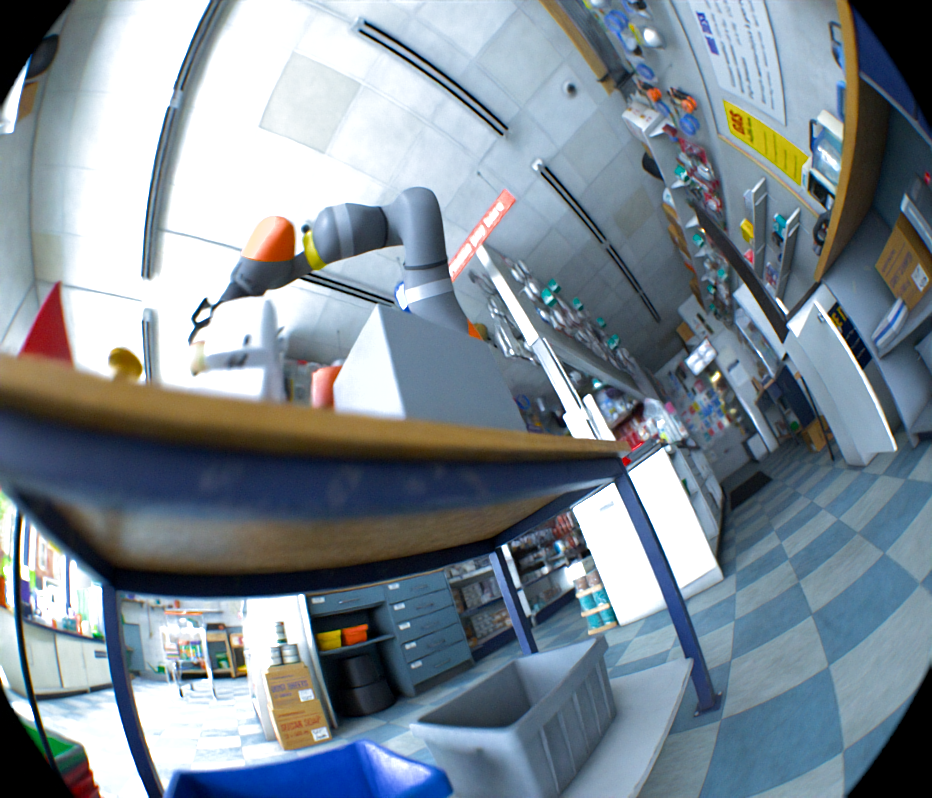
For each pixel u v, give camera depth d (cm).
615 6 98.2
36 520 10.8
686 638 55.9
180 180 150.4
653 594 140.5
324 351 349.8
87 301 156.3
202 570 46.6
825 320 67.4
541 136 234.4
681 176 209.3
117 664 22.9
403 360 44.4
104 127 76.5
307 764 31.2
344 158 202.3
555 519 474.9
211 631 373.6
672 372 749.0
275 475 24.4
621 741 37.6
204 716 130.9
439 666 204.6
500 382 59.4
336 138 187.5
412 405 40.4
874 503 43.2
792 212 112.9
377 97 173.8
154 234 163.7
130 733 15.4
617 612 164.5
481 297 373.3
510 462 47.9
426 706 151.3
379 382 44.4
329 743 106.8
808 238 110.9
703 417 664.6
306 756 32.5
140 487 15.4
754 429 447.1
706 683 47.5
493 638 259.7
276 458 25.3
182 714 121.6
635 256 398.7
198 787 15.3
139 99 83.7
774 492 186.6
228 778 20.5
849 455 84.5
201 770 18.5
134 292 187.0
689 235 301.3
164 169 134.2
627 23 97.6
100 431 14.3
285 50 120.6
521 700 64.5
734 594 96.2
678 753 35.7
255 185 187.1
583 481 60.2
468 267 331.6
